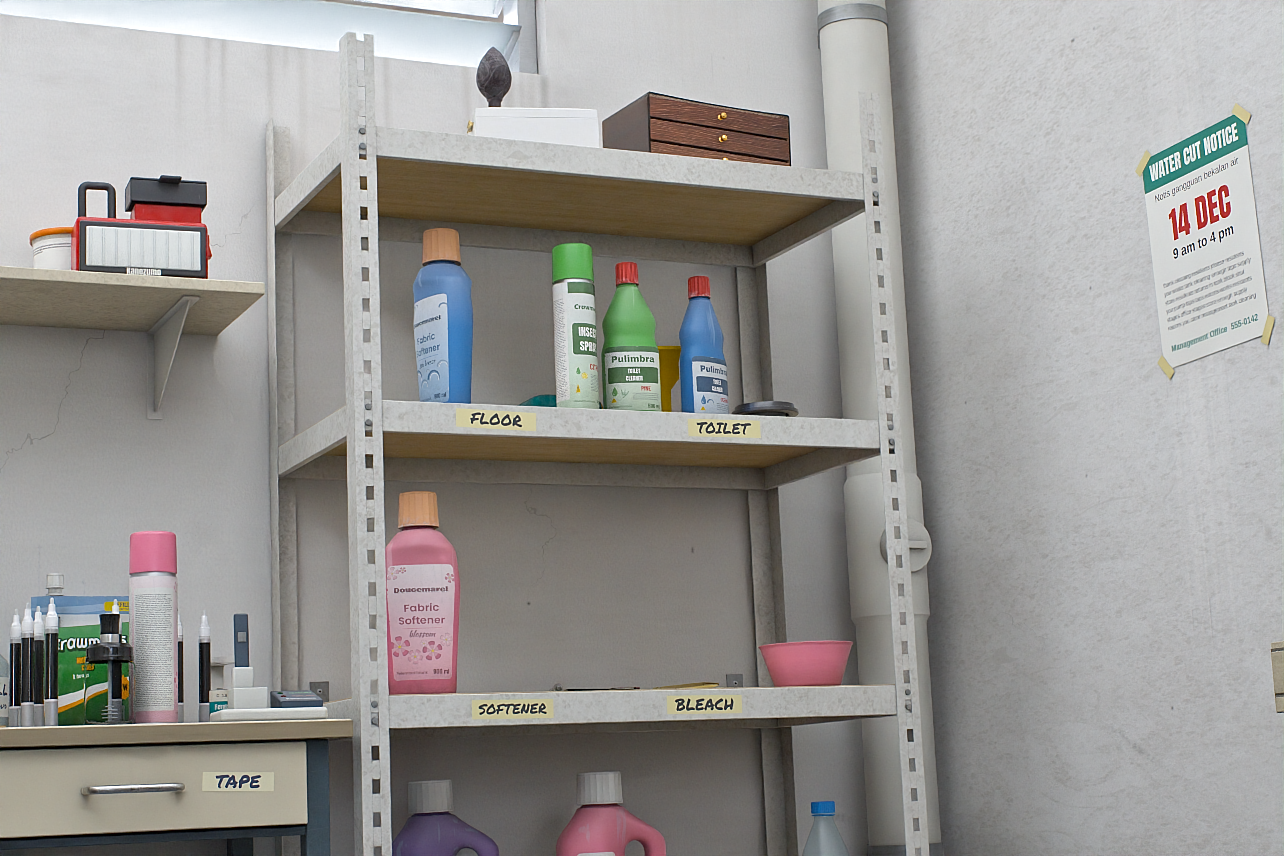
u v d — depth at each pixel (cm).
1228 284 273.9
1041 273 311.4
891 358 298.6
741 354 334.4
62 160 295.4
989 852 318.4
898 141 349.0
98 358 292.7
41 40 297.2
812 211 318.6
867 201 301.6
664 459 318.0
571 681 314.1
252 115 308.5
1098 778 295.1
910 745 288.8
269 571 297.6
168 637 253.7
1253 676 267.3
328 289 308.7
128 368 294.2
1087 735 297.7
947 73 336.2
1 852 276.0
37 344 289.5
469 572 310.3
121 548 289.5
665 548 324.5
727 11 346.5
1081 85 304.1
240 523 297.1
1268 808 264.0
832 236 338.4
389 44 327.5
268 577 297.4
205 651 273.0
